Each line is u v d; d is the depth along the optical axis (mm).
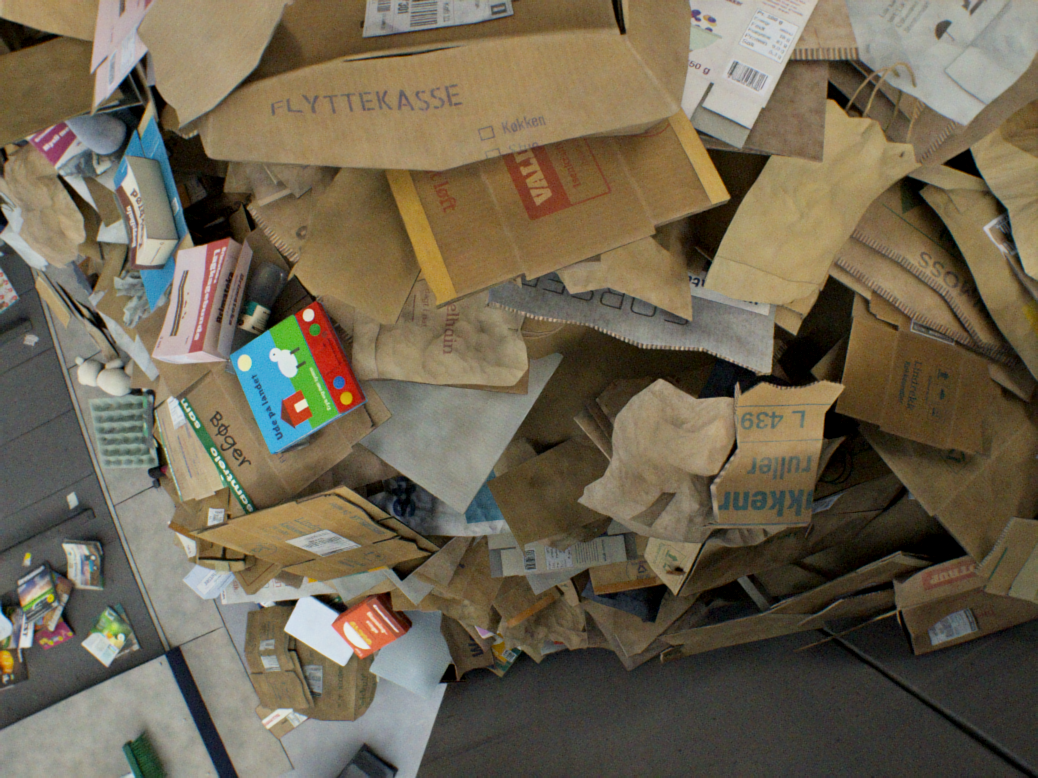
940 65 586
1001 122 713
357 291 548
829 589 1003
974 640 1020
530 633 1737
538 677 1887
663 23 474
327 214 559
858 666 1130
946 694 929
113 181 1086
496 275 517
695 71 572
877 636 1195
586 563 1313
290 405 838
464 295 514
